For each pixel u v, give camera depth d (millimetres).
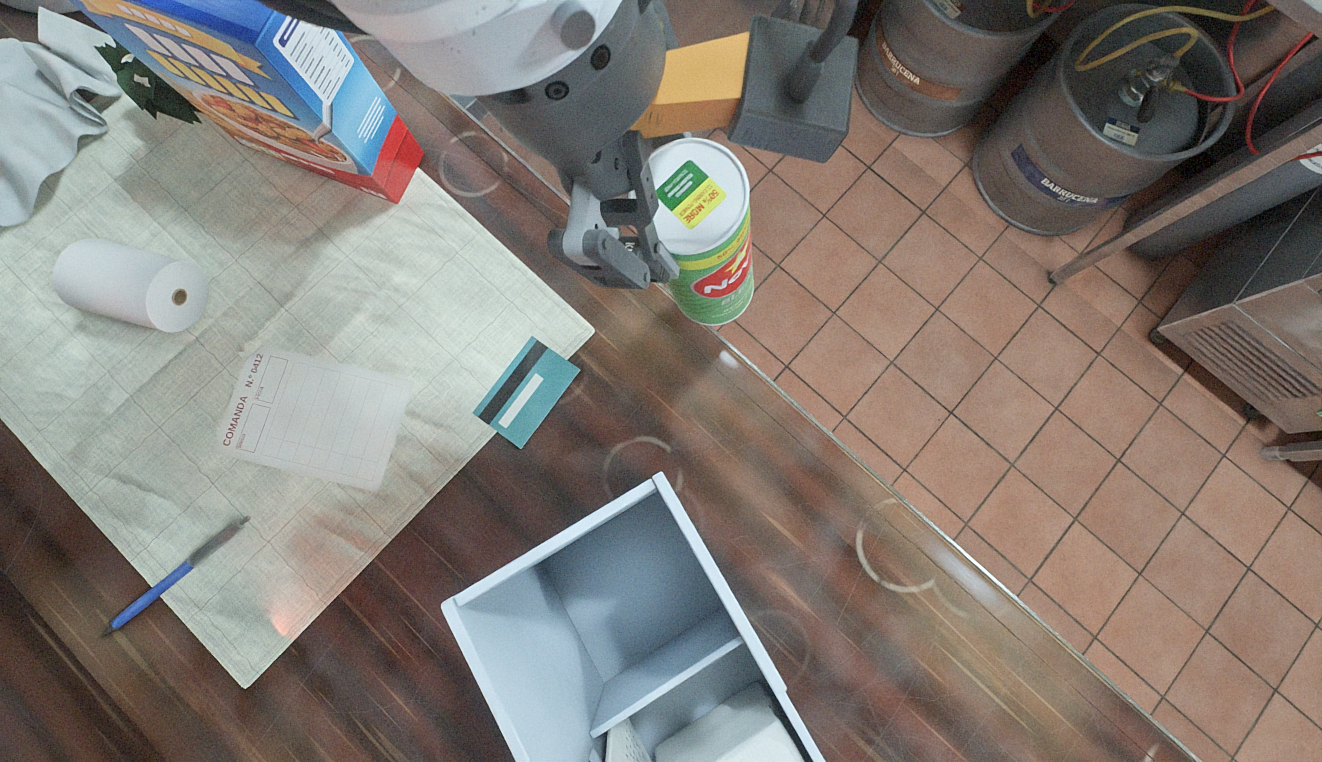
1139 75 1372
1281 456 1569
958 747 498
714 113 239
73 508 518
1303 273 1242
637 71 221
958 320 1673
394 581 513
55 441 528
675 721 488
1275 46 1399
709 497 533
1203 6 1438
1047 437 1614
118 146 584
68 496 520
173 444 530
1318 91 1406
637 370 554
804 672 506
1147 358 1664
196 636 500
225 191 578
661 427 544
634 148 264
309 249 568
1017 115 1557
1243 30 1419
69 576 508
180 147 585
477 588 303
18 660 457
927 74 1548
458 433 538
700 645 432
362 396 541
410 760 486
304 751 486
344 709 493
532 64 183
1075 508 1579
